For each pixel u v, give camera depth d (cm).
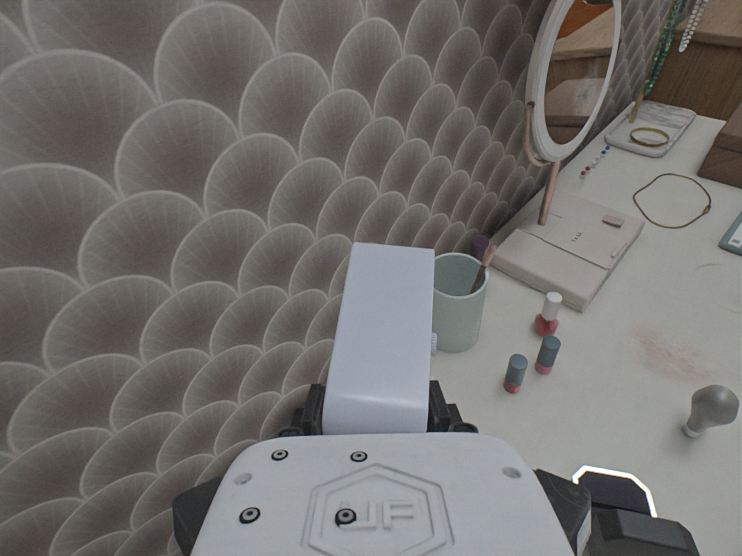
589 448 45.7
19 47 20.3
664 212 71.0
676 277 61.1
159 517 42.6
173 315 33.4
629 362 52.4
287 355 46.6
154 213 28.7
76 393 30.2
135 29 23.3
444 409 19.5
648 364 52.0
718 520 40.5
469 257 52.8
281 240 38.5
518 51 54.6
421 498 12.4
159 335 33.2
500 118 58.9
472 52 47.4
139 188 27.2
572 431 47.1
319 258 43.5
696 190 74.3
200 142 28.9
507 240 65.3
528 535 11.0
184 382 37.3
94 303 28.3
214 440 43.7
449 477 13.1
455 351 55.2
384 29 36.5
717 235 66.3
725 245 63.4
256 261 37.4
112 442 34.4
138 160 26.5
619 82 91.3
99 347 30.0
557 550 10.7
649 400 48.9
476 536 10.9
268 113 31.8
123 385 32.8
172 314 33.3
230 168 31.5
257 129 31.7
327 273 45.5
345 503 12.1
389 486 12.9
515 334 56.7
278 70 30.9
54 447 30.8
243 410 45.1
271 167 34.2
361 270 24.6
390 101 41.0
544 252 62.8
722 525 40.2
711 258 63.1
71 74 22.2
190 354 36.4
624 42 82.5
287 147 34.5
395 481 13.1
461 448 14.5
